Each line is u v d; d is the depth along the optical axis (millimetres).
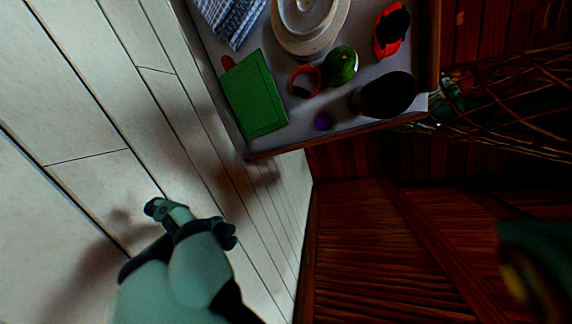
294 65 318
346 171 1270
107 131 175
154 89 235
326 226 809
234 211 345
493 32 726
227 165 355
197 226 75
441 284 446
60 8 161
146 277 56
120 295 54
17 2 137
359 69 287
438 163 1035
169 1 296
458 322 376
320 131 361
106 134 174
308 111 350
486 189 840
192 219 81
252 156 408
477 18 723
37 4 147
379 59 252
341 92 312
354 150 1174
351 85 302
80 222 144
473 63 438
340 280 546
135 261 64
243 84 298
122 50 205
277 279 459
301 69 303
